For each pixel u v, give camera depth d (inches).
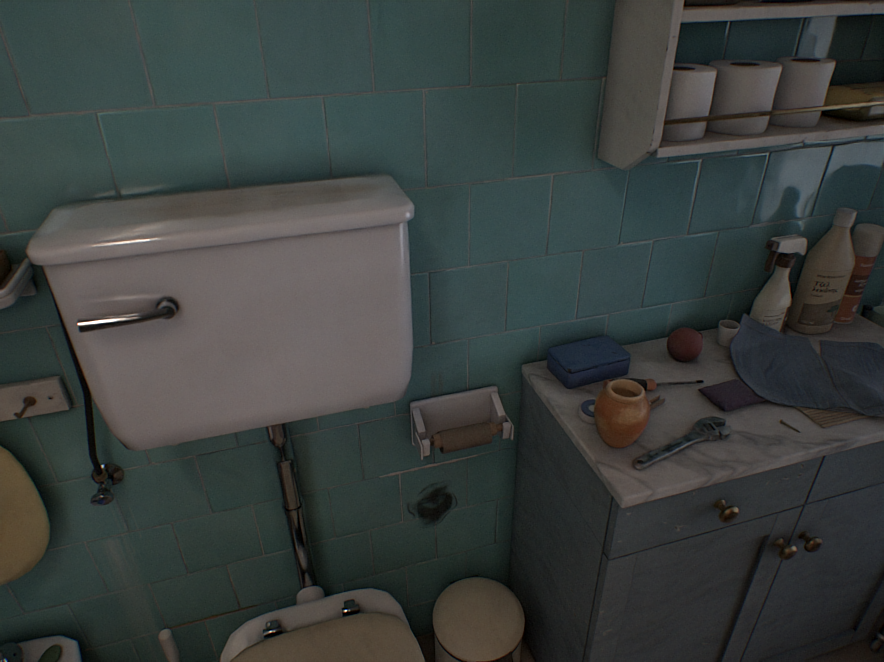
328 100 34.97
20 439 39.61
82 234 28.92
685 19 32.80
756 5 34.81
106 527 44.96
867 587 54.03
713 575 45.08
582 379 45.27
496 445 52.57
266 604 53.93
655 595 44.06
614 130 39.19
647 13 34.21
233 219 30.44
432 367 46.48
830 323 51.11
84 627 49.10
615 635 44.58
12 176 32.27
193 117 33.38
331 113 35.36
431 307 43.80
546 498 48.21
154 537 46.68
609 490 37.40
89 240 28.48
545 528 49.50
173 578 49.31
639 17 34.95
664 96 34.49
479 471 53.53
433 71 35.88
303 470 47.75
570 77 38.46
